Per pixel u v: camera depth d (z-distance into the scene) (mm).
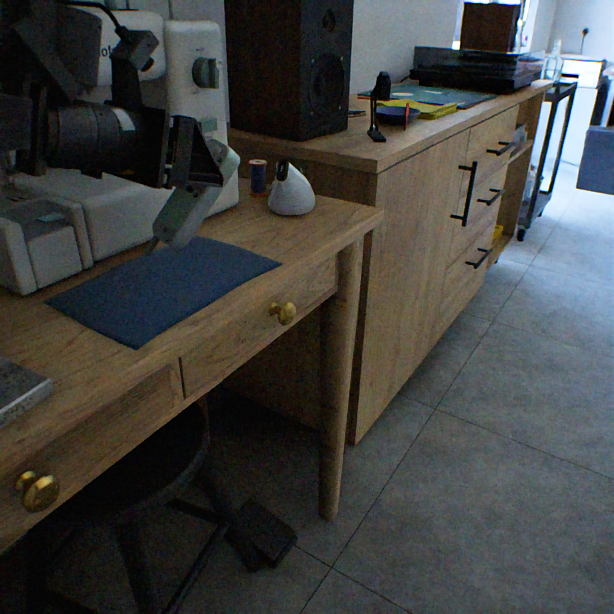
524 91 1728
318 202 879
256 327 695
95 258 639
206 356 620
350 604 1030
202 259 670
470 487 1291
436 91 1585
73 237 602
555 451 1399
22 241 550
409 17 1858
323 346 963
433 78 1707
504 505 1244
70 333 517
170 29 651
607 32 3719
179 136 503
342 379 987
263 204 865
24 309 556
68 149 439
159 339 510
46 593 867
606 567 1100
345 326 920
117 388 462
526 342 1860
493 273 2343
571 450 1402
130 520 695
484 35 1966
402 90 1587
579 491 1280
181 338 515
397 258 1121
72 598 1026
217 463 1345
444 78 1688
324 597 1043
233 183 811
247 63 995
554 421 1503
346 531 1177
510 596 1044
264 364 1302
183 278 622
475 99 1461
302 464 1346
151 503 702
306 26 900
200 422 828
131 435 551
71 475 495
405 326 1315
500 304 2097
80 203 607
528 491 1281
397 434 1446
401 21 1816
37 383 424
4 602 1017
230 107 1068
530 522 1201
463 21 1979
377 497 1261
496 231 2291
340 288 880
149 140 496
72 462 492
